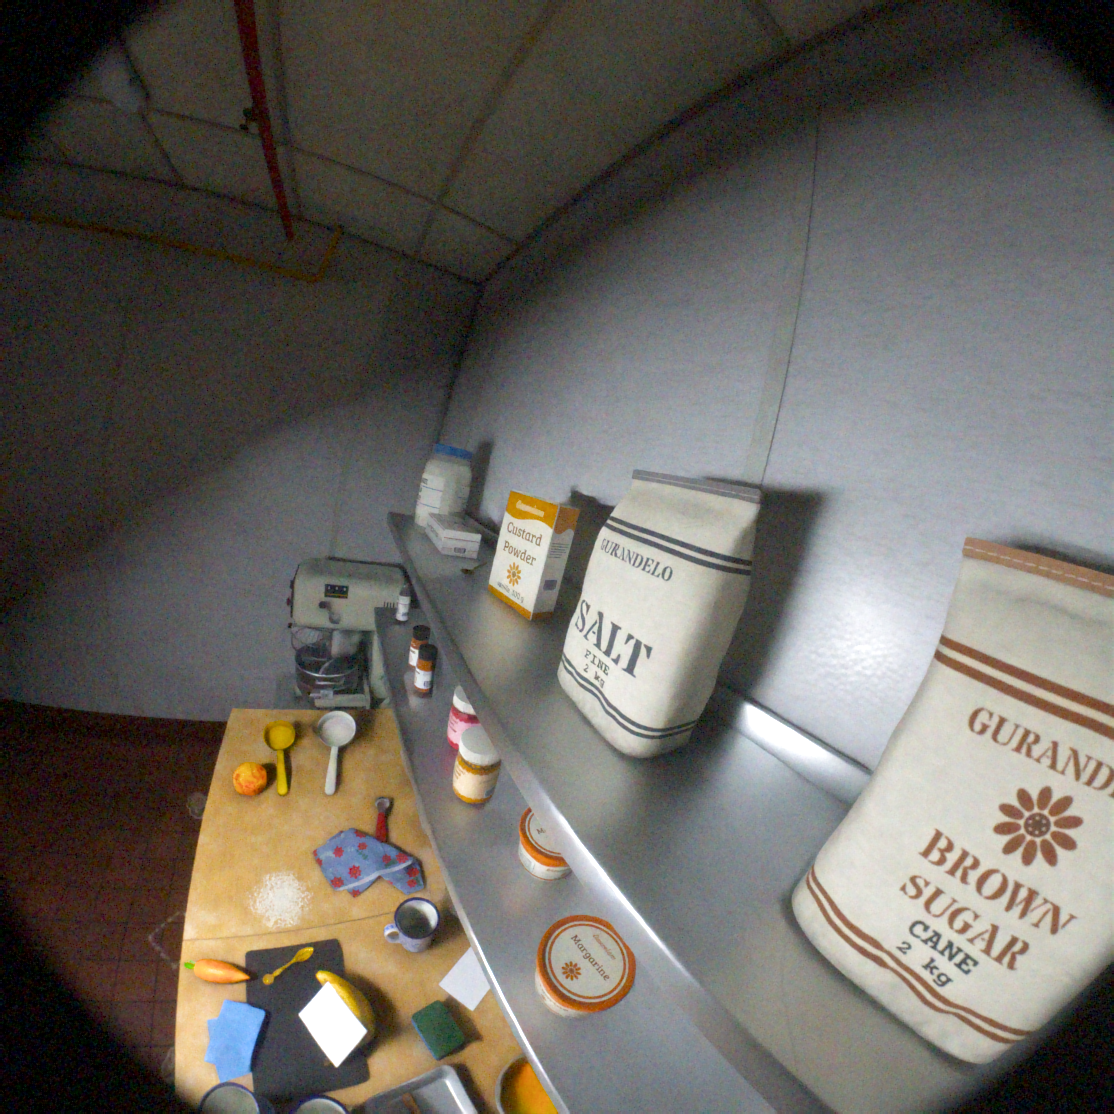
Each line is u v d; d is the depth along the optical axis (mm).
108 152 483
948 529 252
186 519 1255
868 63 255
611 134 688
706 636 288
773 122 407
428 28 400
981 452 230
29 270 505
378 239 1366
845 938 116
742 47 371
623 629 323
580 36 420
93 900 452
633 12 350
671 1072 180
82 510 930
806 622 355
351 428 1625
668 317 585
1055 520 177
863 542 317
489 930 327
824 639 336
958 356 244
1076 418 161
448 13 368
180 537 1251
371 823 781
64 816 607
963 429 243
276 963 355
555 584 588
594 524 678
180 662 1323
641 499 373
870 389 319
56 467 816
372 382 1623
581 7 353
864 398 325
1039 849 69
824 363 363
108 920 437
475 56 482
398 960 466
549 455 849
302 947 409
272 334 1290
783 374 404
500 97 604
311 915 483
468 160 851
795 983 109
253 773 713
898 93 236
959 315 239
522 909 369
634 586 321
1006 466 212
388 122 684
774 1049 77
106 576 1044
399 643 983
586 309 816
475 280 1708
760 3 272
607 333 729
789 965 121
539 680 402
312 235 1236
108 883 542
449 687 858
